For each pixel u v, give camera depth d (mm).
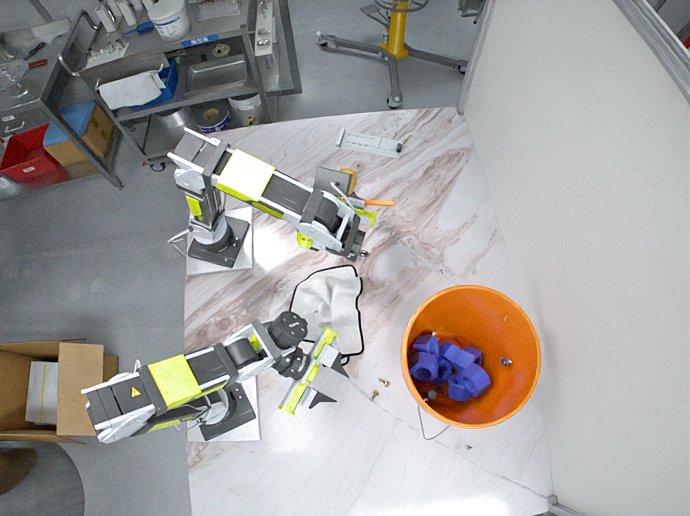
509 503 756
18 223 2040
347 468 806
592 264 612
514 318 676
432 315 771
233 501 778
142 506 1441
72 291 1849
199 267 979
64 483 1354
